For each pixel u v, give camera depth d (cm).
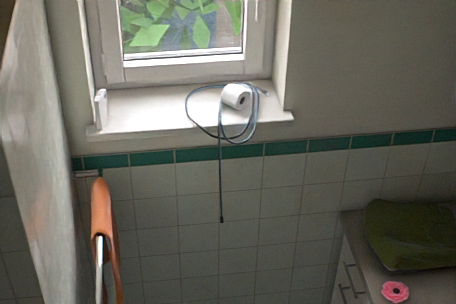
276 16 212.5
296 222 248.7
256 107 213.5
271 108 215.8
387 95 216.6
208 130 209.6
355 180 238.7
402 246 223.3
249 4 206.9
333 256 264.5
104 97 204.2
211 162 223.9
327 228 253.2
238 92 211.0
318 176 234.9
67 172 202.1
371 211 236.0
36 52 159.5
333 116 219.3
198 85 225.4
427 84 215.9
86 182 222.2
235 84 217.5
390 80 212.8
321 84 210.2
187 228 242.9
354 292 233.3
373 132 226.1
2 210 125.1
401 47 205.1
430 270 226.3
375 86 213.6
